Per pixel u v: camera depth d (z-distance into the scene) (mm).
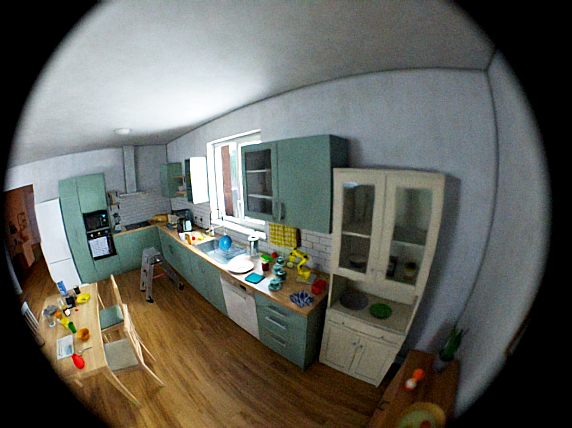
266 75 1383
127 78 956
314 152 1363
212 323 2289
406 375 733
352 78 1332
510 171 562
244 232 2603
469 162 898
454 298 1061
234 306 2088
